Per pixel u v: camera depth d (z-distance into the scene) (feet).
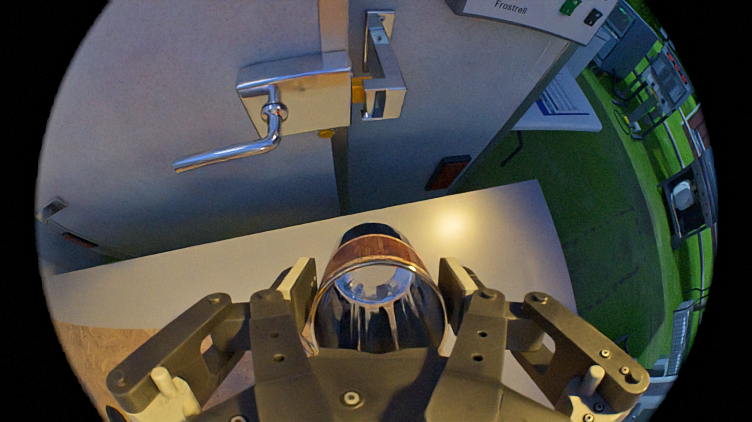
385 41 1.012
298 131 1.113
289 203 2.225
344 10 0.701
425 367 0.179
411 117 1.859
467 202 1.626
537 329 0.244
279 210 2.331
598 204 5.199
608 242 4.904
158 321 1.204
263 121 0.958
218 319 0.234
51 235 1.871
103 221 1.550
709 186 2.844
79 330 0.984
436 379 0.165
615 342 4.078
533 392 1.268
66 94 0.397
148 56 0.585
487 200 1.645
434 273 1.470
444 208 1.599
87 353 0.940
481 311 0.246
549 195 5.087
